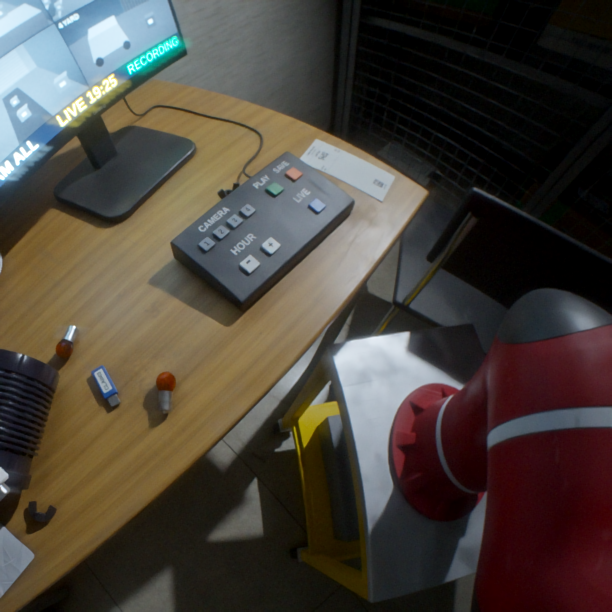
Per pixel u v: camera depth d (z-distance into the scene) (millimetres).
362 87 701
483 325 373
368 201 298
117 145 478
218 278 355
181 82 530
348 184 312
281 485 923
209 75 531
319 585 813
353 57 471
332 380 457
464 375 319
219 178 402
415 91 594
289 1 349
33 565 421
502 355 119
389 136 798
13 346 498
